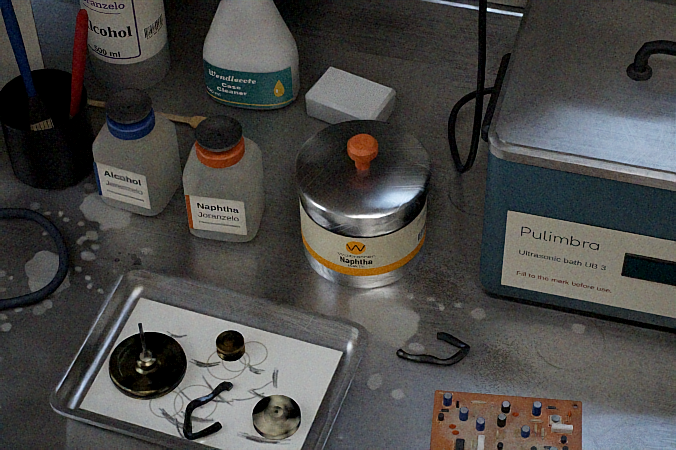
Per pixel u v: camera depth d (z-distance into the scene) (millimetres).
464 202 1296
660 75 1128
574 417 1145
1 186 1319
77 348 1174
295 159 1334
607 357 1186
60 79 1316
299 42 1435
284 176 1320
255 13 1302
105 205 1302
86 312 1225
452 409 1152
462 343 1192
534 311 1217
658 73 1129
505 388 1168
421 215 1211
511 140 1094
